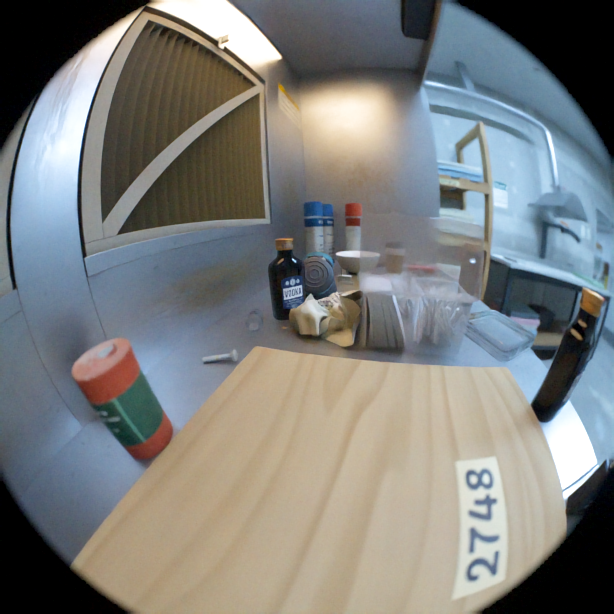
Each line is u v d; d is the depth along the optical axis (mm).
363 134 654
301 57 426
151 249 228
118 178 169
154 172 205
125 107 119
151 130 177
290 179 660
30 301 75
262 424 159
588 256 815
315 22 203
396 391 182
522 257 1289
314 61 456
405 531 67
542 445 71
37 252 77
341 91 575
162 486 94
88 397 87
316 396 188
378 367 219
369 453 127
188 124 243
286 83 491
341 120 649
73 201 105
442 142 1316
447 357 236
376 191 749
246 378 216
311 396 188
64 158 69
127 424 107
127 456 117
